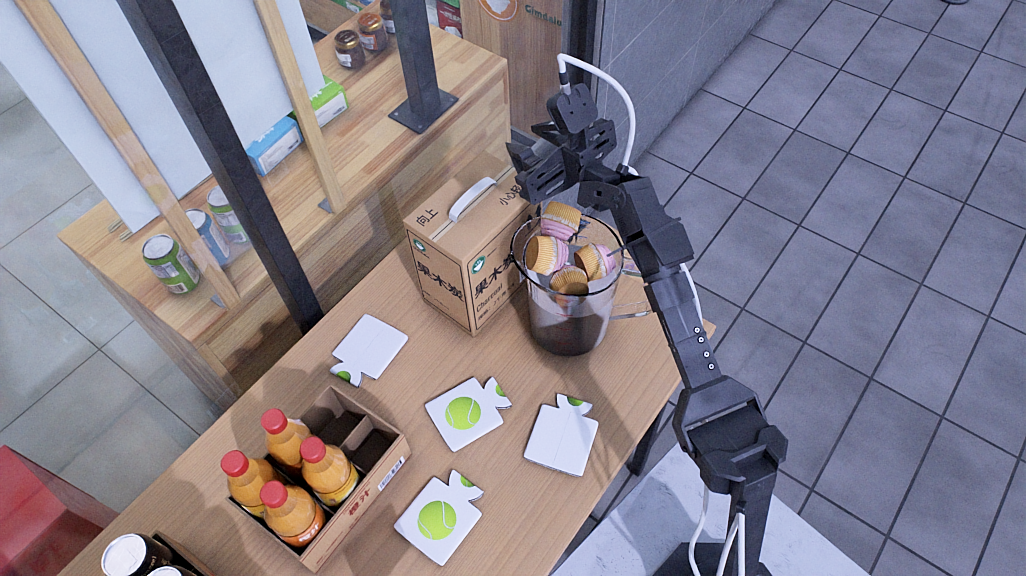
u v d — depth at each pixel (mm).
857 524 1815
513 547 1090
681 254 834
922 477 1876
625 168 856
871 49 2812
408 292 1353
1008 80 2691
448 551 1081
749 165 2496
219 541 1108
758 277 2237
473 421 1195
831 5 2970
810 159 2503
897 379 2032
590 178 869
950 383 2020
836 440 1938
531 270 1108
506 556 1083
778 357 2081
